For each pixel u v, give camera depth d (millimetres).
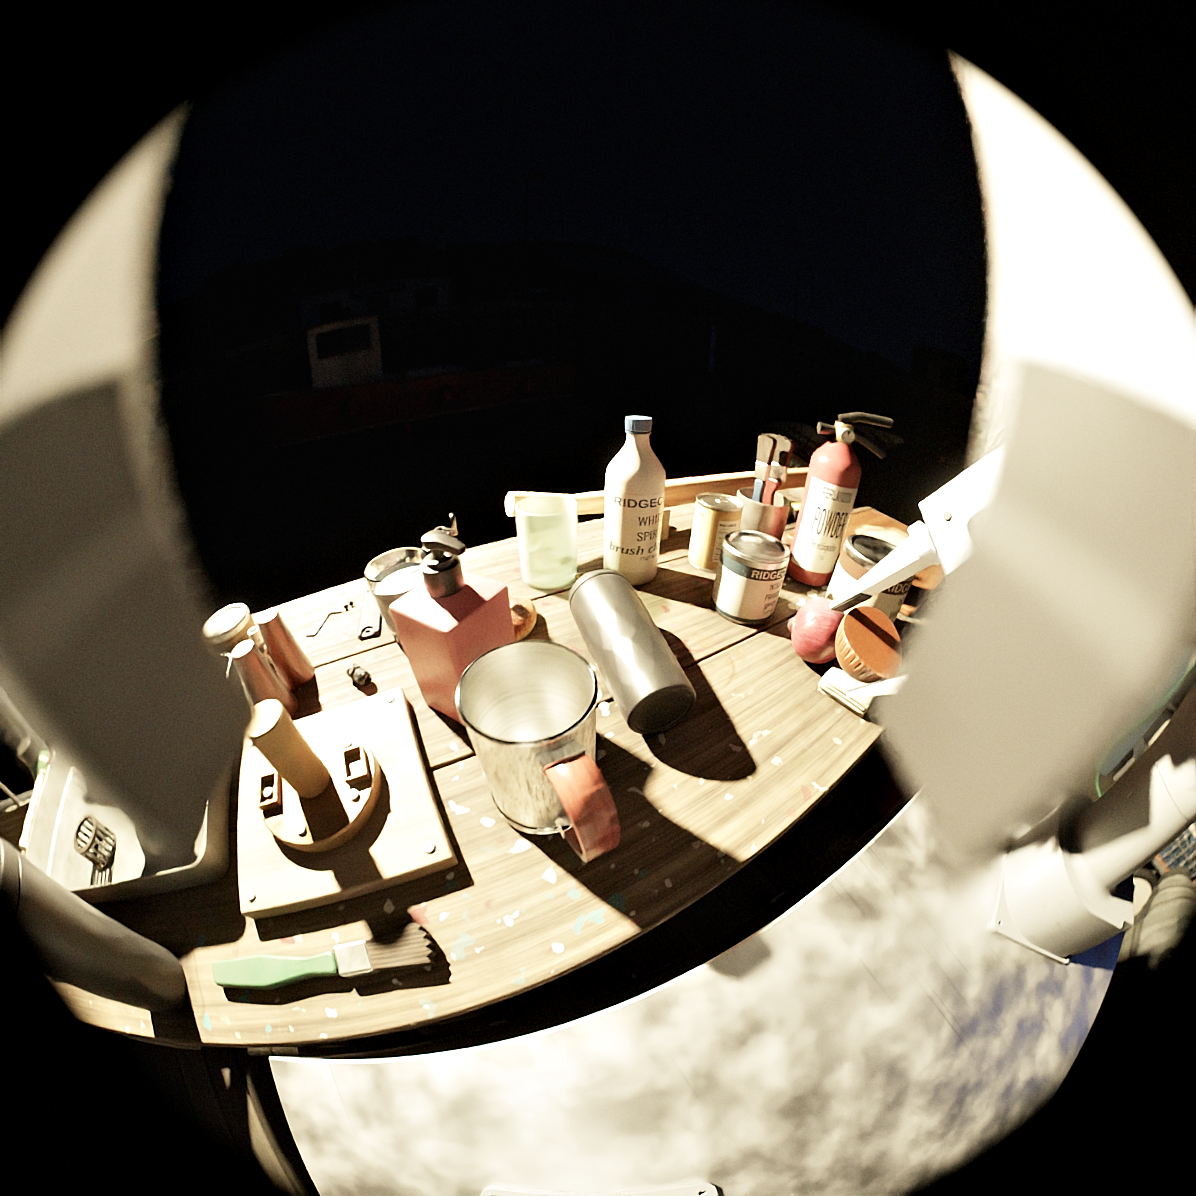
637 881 246
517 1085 107
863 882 208
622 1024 146
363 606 505
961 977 118
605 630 385
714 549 587
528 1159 61
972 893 171
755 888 853
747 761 334
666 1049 131
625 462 478
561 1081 112
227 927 149
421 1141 59
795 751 340
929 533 199
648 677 330
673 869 254
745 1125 77
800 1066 106
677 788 313
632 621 382
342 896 201
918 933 162
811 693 401
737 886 864
